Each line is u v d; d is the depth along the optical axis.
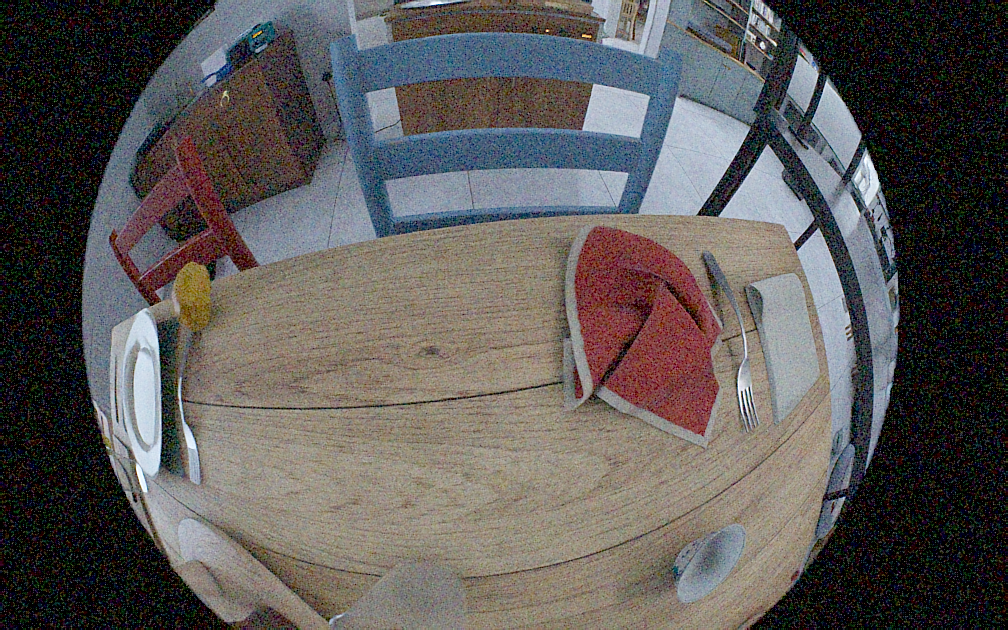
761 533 0.157
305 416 0.222
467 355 0.247
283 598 0.112
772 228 0.323
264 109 0.809
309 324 0.253
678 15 1.179
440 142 0.353
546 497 0.205
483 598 0.166
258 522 0.173
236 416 0.214
